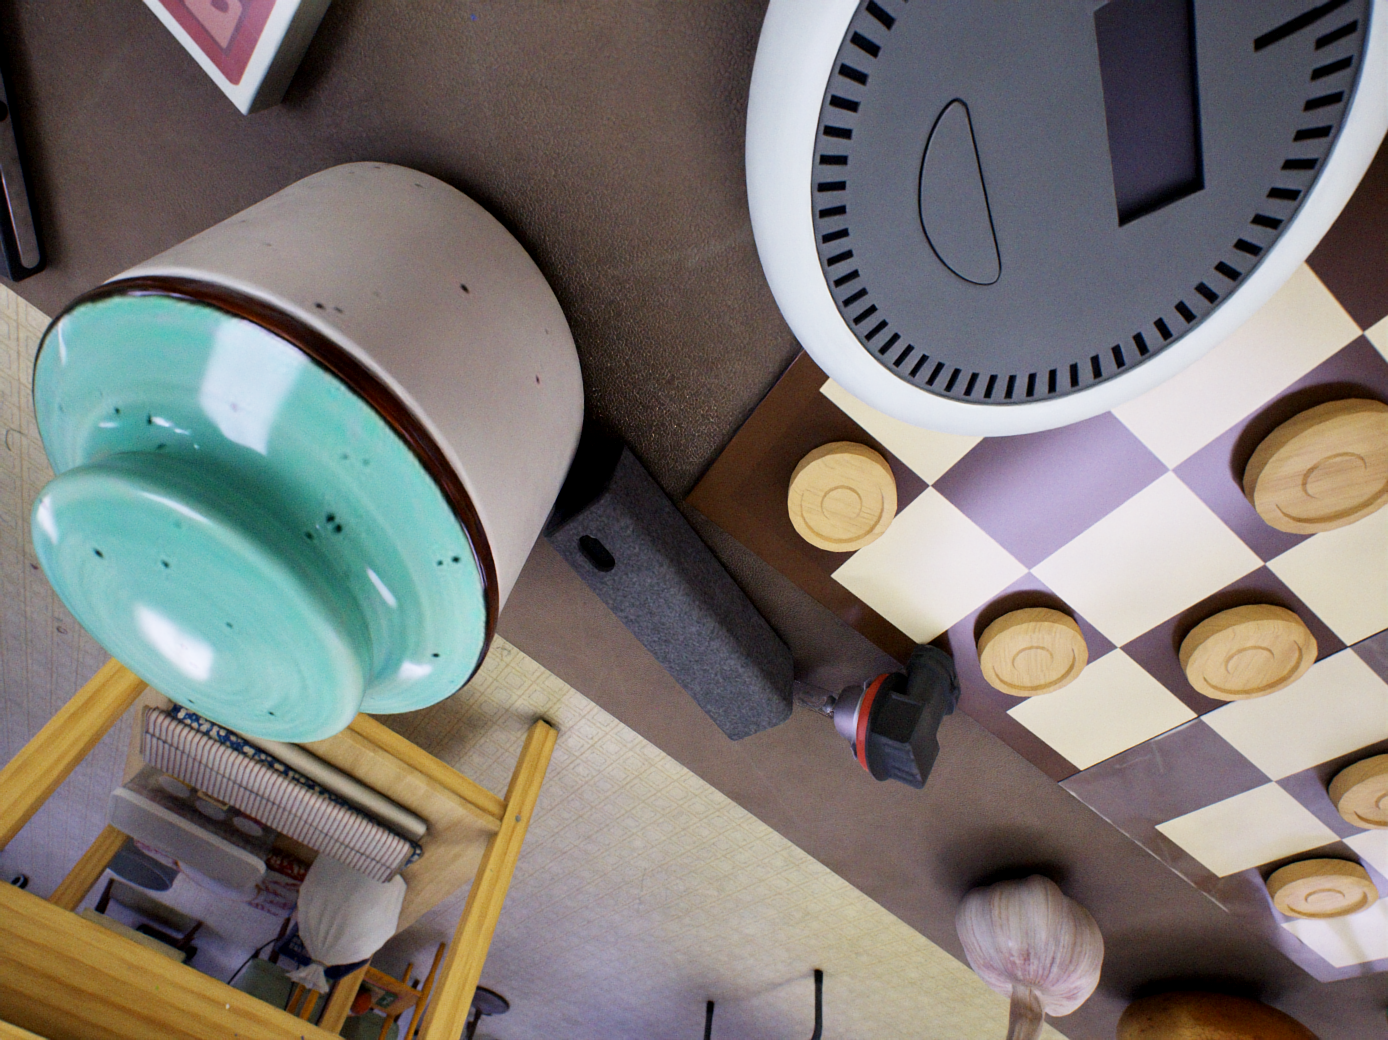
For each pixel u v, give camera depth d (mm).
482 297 141
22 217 186
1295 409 153
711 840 1754
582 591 238
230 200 177
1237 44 96
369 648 126
